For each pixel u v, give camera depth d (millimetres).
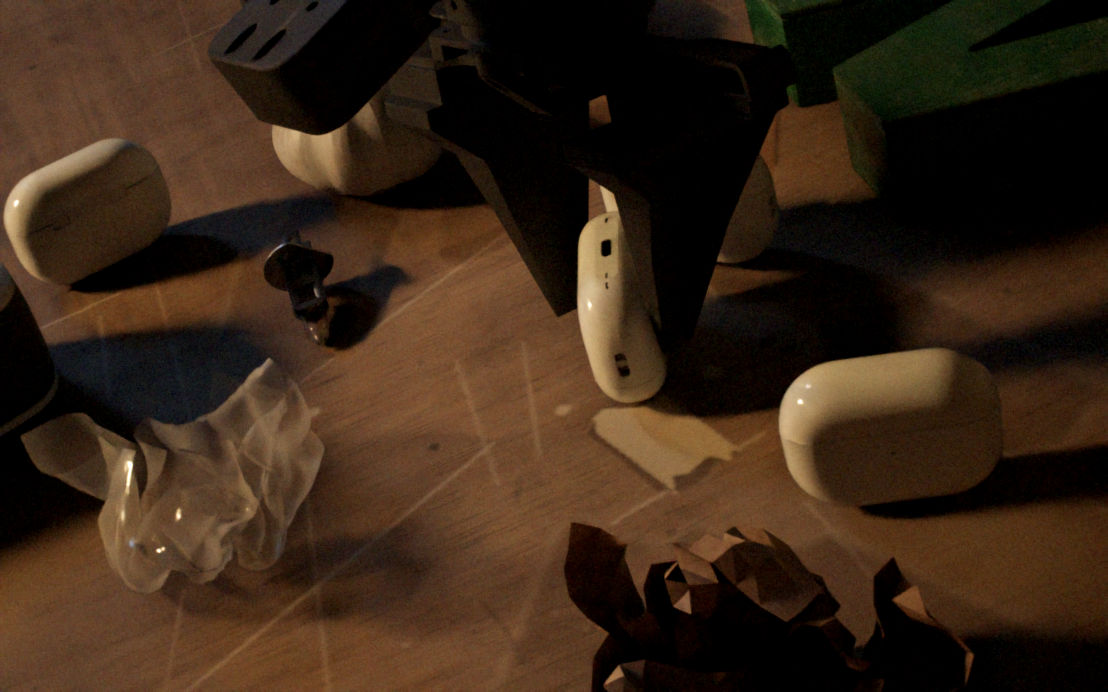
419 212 795
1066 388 632
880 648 531
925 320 673
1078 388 630
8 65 979
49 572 688
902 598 525
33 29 1001
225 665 633
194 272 803
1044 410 627
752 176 692
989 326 663
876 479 600
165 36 960
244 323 769
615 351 652
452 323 737
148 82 930
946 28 726
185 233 826
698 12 856
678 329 655
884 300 686
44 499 719
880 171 715
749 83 577
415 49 593
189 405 739
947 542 596
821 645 564
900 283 691
